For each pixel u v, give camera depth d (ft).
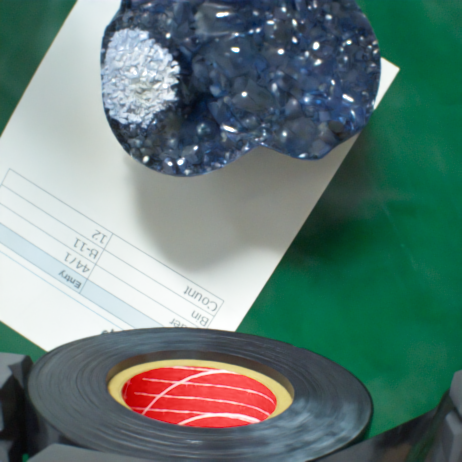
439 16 0.686
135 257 0.746
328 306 0.743
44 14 0.711
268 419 0.320
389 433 0.314
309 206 0.726
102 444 0.279
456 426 0.352
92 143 0.729
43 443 0.297
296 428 0.313
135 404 0.380
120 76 0.599
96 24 0.709
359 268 0.734
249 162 0.723
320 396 0.352
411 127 0.707
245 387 0.391
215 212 0.733
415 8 0.686
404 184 0.717
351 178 0.720
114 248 0.746
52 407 0.308
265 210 0.730
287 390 0.372
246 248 0.737
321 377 0.379
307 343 0.751
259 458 0.281
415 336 0.742
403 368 0.749
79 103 0.723
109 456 0.206
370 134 0.711
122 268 0.749
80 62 0.716
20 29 0.715
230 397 0.398
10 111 0.730
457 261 0.726
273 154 0.720
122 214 0.740
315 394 0.354
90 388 0.334
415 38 0.692
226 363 0.405
